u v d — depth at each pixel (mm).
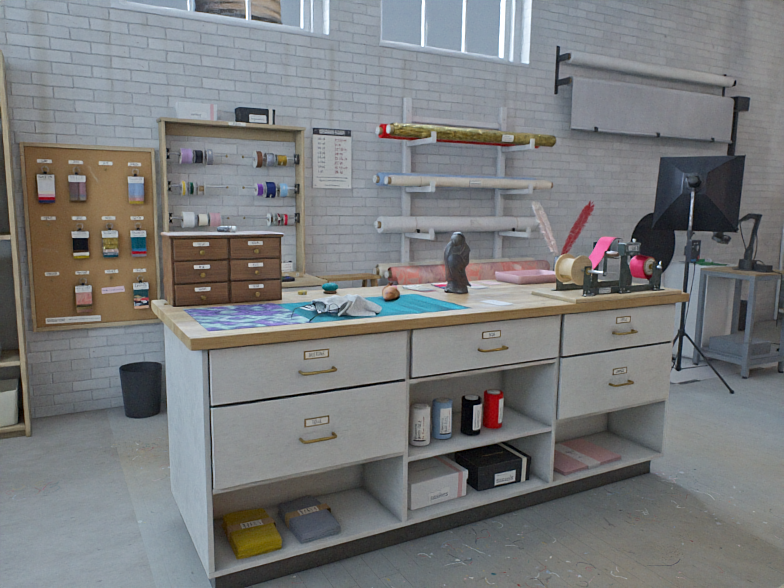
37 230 3685
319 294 2796
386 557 2379
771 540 2534
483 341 2451
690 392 4513
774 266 7302
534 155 5397
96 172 3791
